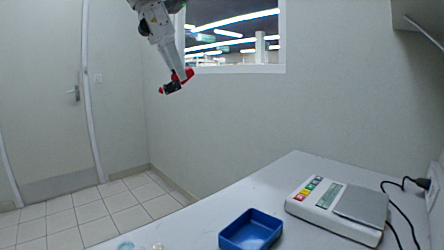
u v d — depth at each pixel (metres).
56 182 1.543
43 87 1.338
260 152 1.078
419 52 0.462
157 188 1.929
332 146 0.783
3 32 0.926
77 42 1.477
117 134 1.972
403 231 0.338
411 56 0.487
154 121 1.992
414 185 0.516
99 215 1.425
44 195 1.451
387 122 0.601
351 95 0.687
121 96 1.927
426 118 0.487
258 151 1.087
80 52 1.523
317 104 0.801
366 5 0.554
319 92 0.783
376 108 0.624
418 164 0.526
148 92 1.986
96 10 1.513
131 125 2.071
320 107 0.793
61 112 1.509
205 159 1.458
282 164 0.759
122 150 2.042
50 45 1.296
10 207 1.161
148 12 0.362
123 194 1.774
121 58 1.835
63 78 1.463
